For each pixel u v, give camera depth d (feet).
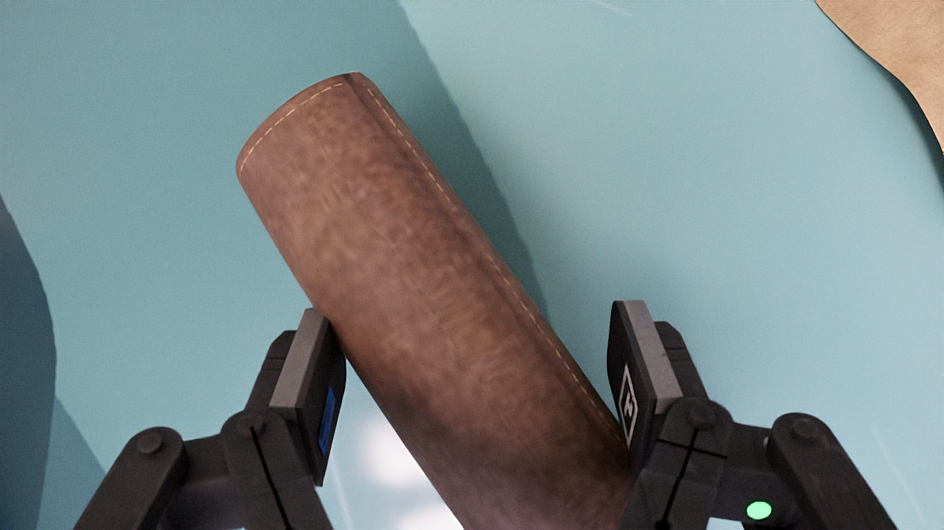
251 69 0.821
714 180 0.762
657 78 0.779
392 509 0.756
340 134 0.447
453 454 0.430
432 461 0.443
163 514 0.317
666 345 0.448
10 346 0.817
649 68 0.781
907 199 0.739
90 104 0.840
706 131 0.768
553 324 0.762
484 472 0.423
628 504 0.286
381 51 0.809
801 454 0.325
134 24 0.846
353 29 0.815
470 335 0.426
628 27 0.788
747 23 0.777
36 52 0.861
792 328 0.739
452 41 0.803
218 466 0.354
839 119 0.756
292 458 0.340
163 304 0.801
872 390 0.722
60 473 0.793
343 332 0.457
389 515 0.755
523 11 0.800
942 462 0.703
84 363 0.804
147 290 0.805
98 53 0.847
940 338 0.719
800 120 0.760
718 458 0.329
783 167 0.757
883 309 0.730
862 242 0.740
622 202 0.768
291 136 0.451
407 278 0.433
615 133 0.777
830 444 0.329
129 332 0.802
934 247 0.731
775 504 0.345
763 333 0.741
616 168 0.773
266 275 0.793
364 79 0.478
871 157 0.748
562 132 0.781
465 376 0.425
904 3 0.706
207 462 0.357
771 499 0.345
